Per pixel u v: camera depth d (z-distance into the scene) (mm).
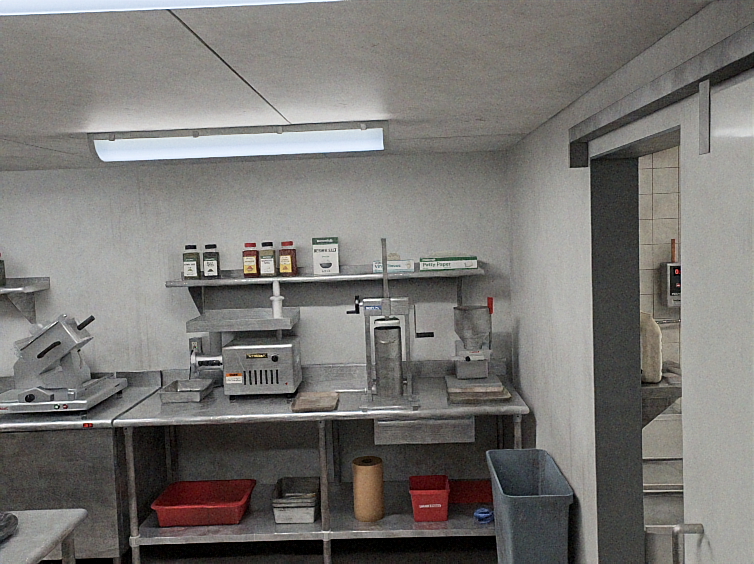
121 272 4250
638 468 2401
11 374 4326
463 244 4162
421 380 4123
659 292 4144
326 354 4246
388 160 4138
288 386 3792
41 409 3638
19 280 4265
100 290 4264
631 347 2369
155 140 2797
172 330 4268
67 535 2271
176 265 4234
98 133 2800
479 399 3561
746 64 1239
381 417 3491
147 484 4010
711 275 1346
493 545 3893
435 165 4130
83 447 3573
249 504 3983
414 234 4168
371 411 3494
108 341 4287
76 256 4252
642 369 2476
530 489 3199
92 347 4294
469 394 3737
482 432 4250
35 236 4251
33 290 4077
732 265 1261
